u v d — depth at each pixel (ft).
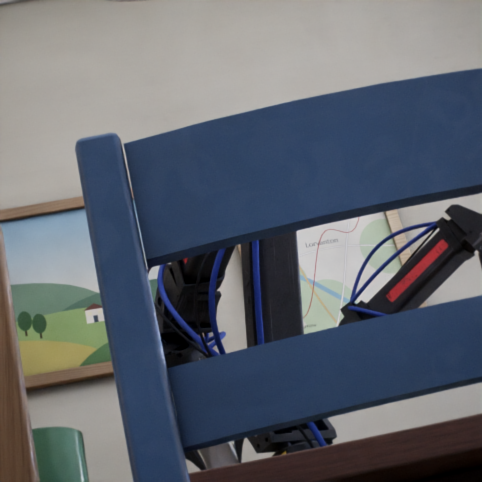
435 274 5.051
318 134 2.005
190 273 4.201
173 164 2.012
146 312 1.902
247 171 1.990
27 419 2.084
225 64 8.469
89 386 7.181
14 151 8.026
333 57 8.540
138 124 8.175
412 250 7.747
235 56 8.510
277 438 3.484
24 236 7.649
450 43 8.654
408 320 1.881
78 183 7.914
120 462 6.943
